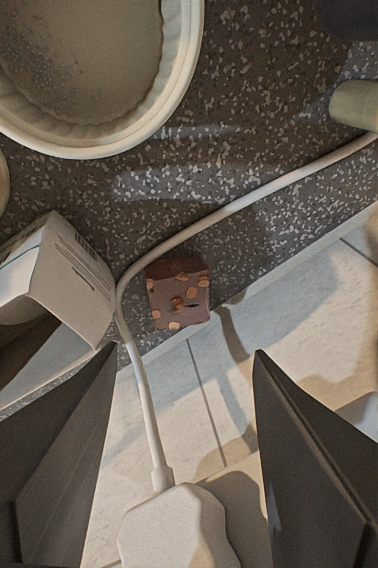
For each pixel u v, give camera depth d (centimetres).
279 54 17.0
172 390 24.8
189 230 21.6
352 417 13.3
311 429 7.3
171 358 27.1
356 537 5.3
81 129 15.4
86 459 8.8
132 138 12.6
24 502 5.4
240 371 22.2
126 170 19.1
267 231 23.5
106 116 16.5
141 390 19.8
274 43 16.7
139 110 14.6
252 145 19.6
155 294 21.8
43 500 6.2
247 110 18.4
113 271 23.0
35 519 5.9
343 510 5.7
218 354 24.3
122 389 28.3
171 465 20.7
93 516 21.7
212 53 16.4
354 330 19.2
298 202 22.6
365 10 8.2
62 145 12.5
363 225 23.8
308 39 16.8
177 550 11.9
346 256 22.9
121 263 22.8
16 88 15.1
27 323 24.1
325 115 19.4
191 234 21.7
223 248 23.6
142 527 13.3
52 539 6.7
